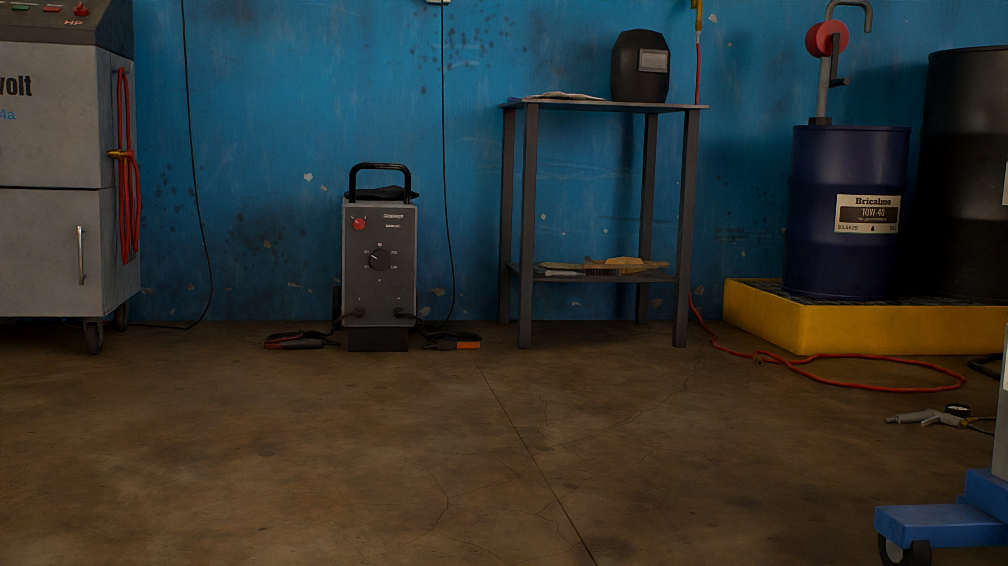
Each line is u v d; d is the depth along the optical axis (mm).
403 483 1844
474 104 3490
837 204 3262
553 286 3639
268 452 2005
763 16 3626
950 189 3396
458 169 3514
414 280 2962
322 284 3490
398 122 3453
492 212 3558
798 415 2419
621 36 3364
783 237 3499
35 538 1555
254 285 3449
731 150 3681
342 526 1630
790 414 2426
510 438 2149
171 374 2643
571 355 3038
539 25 3489
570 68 3530
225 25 3307
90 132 2686
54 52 2642
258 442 2070
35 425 2151
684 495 1828
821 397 2608
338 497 1762
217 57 3318
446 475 1896
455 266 3564
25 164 2670
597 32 3528
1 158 2658
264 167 3396
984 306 3218
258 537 1577
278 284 3463
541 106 3251
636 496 1814
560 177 3583
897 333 3178
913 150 3808
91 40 2653
